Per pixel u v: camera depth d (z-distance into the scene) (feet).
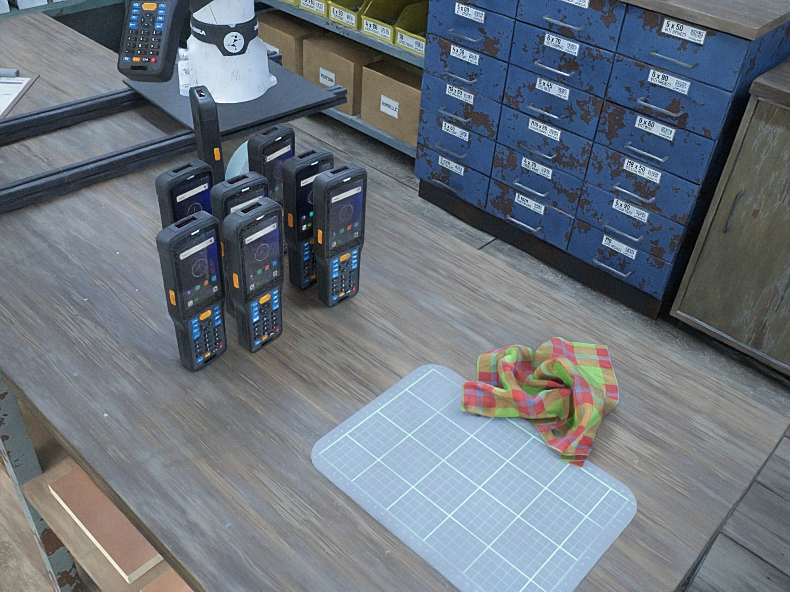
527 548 2.446
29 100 4.761
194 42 4.525
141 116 4.682
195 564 2.341
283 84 4.894
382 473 2.645
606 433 2.867
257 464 2.654
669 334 8.066
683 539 2.519
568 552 2.444
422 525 2.490
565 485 2.653
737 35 6.253
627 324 8.155
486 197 8.972
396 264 3.633
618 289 8.385
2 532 5.752
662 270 7.740
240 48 4.485
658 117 7.065
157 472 2.602
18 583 5.441
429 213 9.659
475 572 2.367
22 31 5.647
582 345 3.246
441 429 2.821
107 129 4.523
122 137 4.457
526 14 7.557
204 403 2.862
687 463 2.776
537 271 8.815
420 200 9.894
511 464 2.711
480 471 2.678
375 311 3.348
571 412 2.901
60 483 4.023
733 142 6.685
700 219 7.652
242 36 4.451
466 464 2.699
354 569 2.360
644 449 2.816
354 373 3.036
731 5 6.576
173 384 2.929
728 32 6.290
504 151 8.489
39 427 4.393
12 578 5.468
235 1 4.329
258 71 4.682
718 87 6.603
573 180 8.018
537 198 8.452
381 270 3.588
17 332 3.104
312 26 11.334
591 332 3.325
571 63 7.446
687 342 7.981
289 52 11.163
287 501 2.542
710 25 6.364
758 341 7.362
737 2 6.656
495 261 3.702
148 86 4.747
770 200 6.698
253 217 2.715
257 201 2.786
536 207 8.510
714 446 2.849
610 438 2.849
